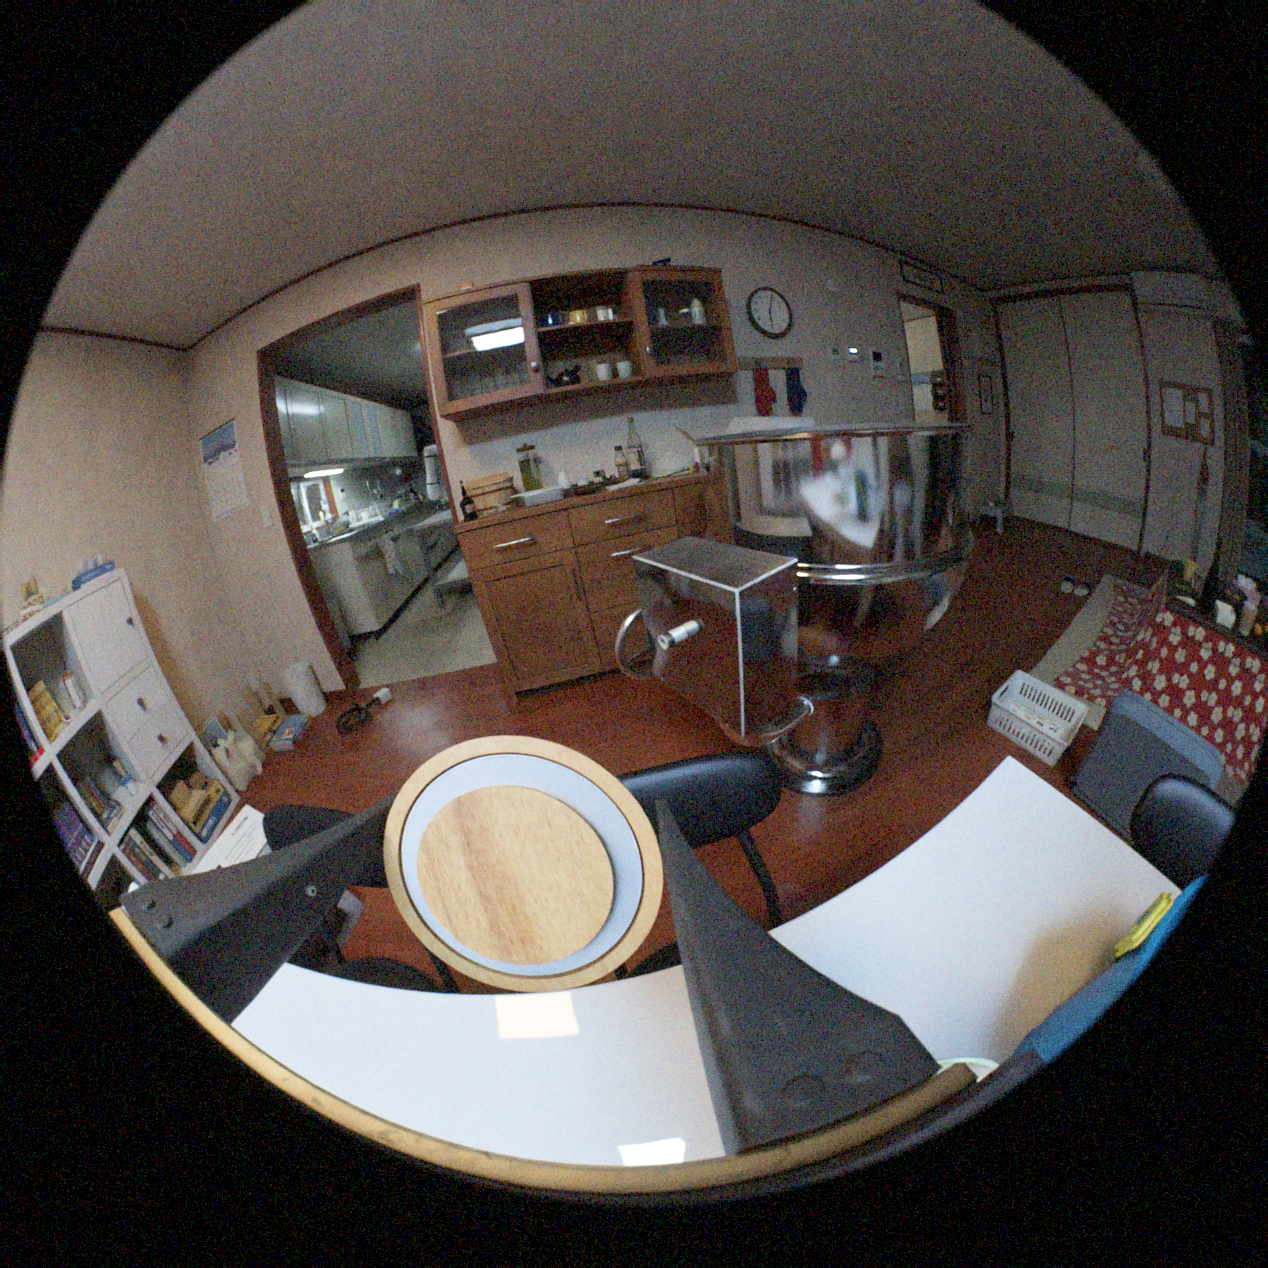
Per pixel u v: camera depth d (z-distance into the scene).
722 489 0.741
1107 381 1.301
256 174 0.344
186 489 1.084
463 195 1.097
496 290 1.243
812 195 1.369
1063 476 2.066
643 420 1.823
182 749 0.634
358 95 0.308
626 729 1.382
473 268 1.400
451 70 0.380
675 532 1.586
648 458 1.881
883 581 0.562
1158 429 0.908
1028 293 1.724
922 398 3.967
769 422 1.168
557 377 1.507
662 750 1.247
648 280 1.384
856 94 0.535
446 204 1.119
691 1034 0.114
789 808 0.911
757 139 0.947
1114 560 1.429
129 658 0.478
